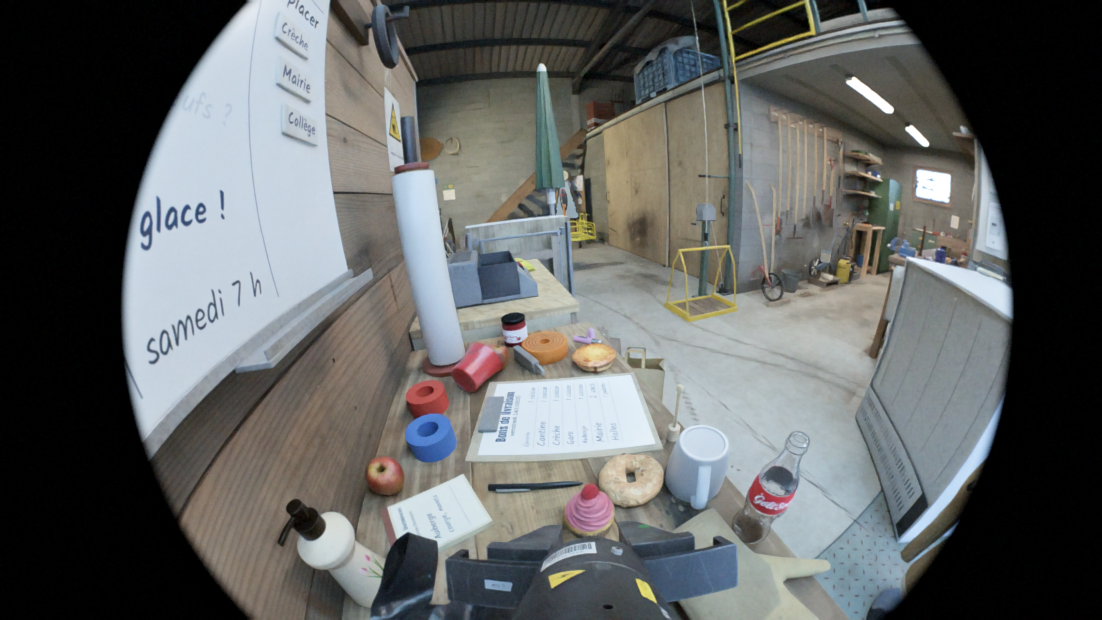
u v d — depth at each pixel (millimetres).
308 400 307
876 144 3431
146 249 72
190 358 110
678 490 355
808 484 1041
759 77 2309
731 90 2591
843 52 1300
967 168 1936
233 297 165
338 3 295
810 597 180
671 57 3457
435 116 6650
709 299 3256
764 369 1963
